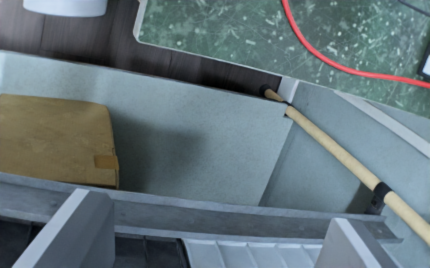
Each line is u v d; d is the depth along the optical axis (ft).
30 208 1.353
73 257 0.177
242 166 3.416
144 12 0.733
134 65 3.245
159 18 0.750
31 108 2.313
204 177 3.340
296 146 3.478
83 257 0.184
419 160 2.157
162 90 2.815
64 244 0.182
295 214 1.927
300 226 1.847
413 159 2.206
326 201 2.975
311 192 3.177
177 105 2.916
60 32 2.890
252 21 0.816
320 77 0.948
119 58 3.171
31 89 2.477
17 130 1.998
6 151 1.766
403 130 2.275
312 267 1.667
